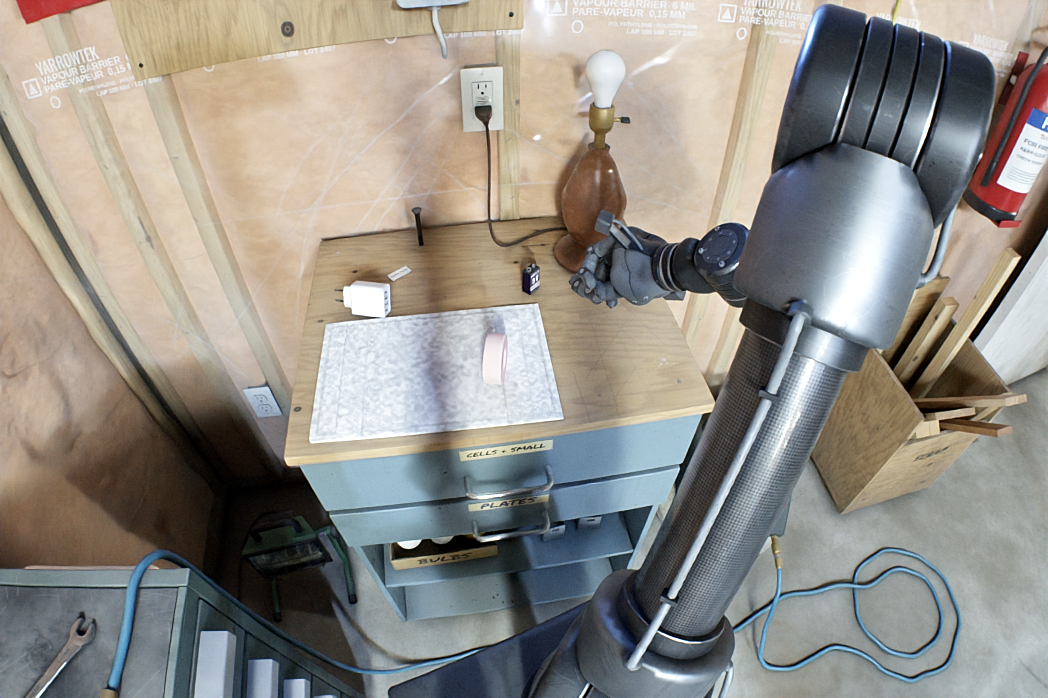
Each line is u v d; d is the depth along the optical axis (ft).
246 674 1.920
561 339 2.751
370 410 2.407
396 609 3.975
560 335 2.770
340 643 4.210
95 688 1.349
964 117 0.664
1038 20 2.833
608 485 2.874
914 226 0.759
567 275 3.104
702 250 1.911
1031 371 6.280
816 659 4.079
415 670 4.091
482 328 2.776
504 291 3.000
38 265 2.710
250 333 3.829
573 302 2.945
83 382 3.109
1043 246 4.044
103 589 1.595
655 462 2.787
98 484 3.117
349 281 3.054
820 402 0.906
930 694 3.725
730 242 1.836
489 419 2.387
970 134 0.664
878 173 0.745
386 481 2.495
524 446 2.461
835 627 4.268
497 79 2.809
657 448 2.687
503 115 3.026
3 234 2.388
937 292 4.725
